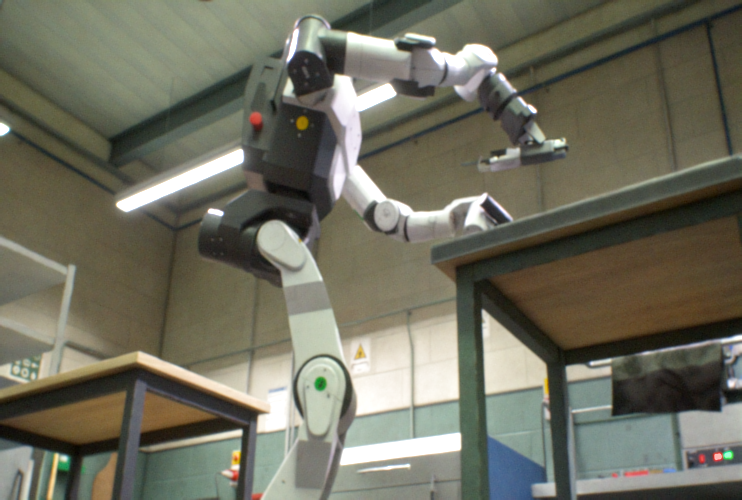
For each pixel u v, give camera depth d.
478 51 1.939
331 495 4.060
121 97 6.467
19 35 5.827
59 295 6.270
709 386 1.898
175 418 2.620
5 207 5.982
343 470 4.064
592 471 4.409
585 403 4.557
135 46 5.903
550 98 5.400
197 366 6.745
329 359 1.642
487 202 1.911
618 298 1.733
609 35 5.238
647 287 1.676
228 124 6.755
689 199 1.345
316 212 1.846
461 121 5.821
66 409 2.546
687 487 3.574
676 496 3.789
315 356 1.670
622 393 2.027
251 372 6.320
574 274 1.627
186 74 6.179
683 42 4.922
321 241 6.318
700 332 1.854
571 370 4.673
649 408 1.974
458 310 1.569
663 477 3.596
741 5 4.662
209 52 5.935
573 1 5.371
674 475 3.570
